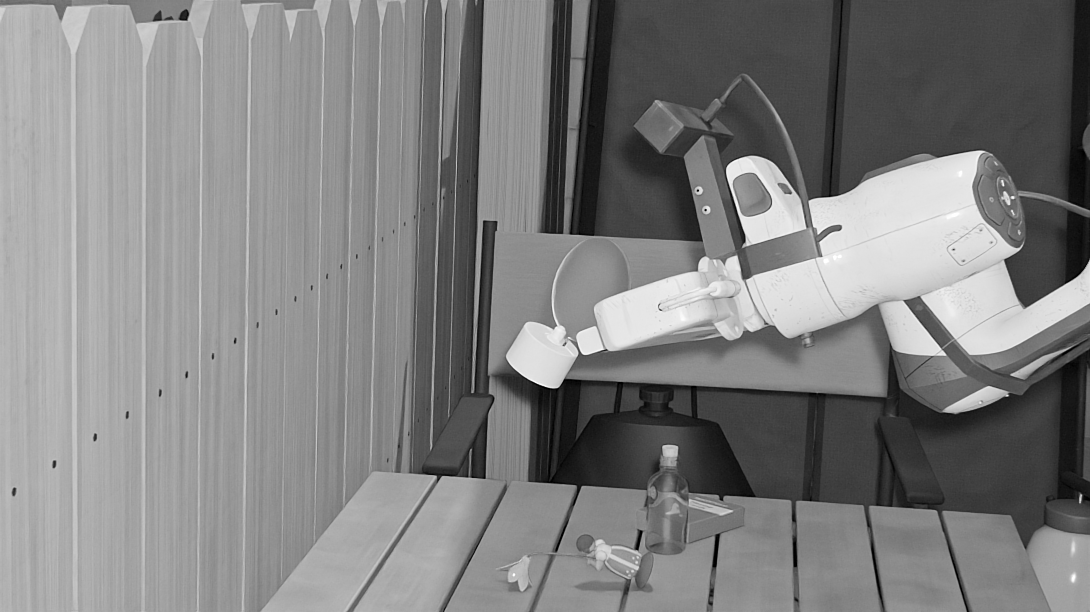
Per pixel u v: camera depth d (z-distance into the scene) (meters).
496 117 2.757
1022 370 1.364
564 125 4.455
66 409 1.327
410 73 2.518
